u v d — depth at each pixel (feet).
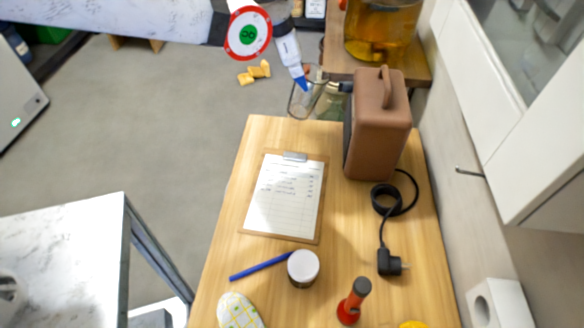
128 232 2.282
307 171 2.479
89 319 1.789
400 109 2.002
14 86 6.150
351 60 2.764
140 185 5.746
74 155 6.168
